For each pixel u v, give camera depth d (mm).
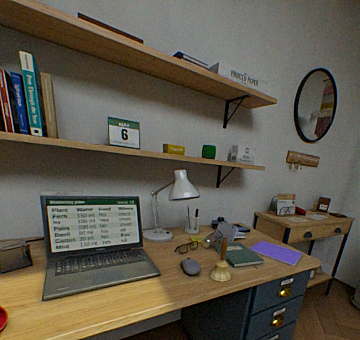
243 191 1494
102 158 963
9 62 722
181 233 1169
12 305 525
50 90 678
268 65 1276
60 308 535
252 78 1012
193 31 997
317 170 1894
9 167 806
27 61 624
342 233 1823
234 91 1025
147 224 1183
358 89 1838
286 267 921
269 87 1331
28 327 470
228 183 1399
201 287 698
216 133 1234
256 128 1379
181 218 1290
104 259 761
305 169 1796
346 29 1530
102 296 597
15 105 709
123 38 699
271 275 841
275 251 1059
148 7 877
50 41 750
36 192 874
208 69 989
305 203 1958
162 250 931
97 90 875
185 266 764
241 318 899
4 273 642
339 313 1839
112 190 1029
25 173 836
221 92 1064
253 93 1035
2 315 455
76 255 748
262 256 1003
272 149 1515
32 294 570
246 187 1497
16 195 843
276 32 1234
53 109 696
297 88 1458
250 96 1068
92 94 870
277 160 1578
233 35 1104
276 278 867
